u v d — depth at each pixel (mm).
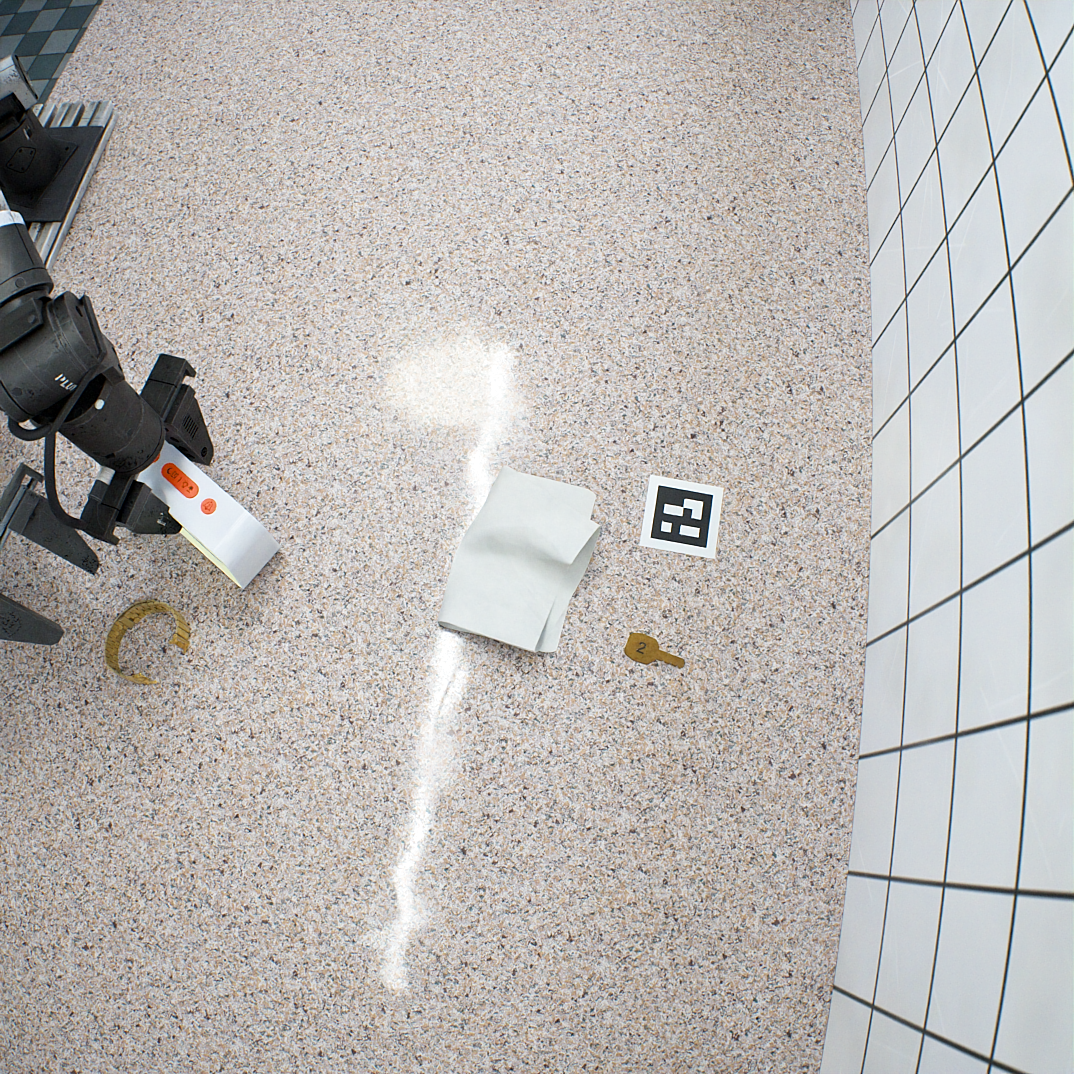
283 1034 661
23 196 856
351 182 898
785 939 685
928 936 523
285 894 696
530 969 680
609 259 868
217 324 849
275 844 708
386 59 952
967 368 605
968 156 618
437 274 863
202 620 763
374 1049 659
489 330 845
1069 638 426
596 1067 655
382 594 771
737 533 786
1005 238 549
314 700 744
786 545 783
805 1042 658
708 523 789
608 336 843
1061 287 468
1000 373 549
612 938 687
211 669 751
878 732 692
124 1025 658
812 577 774
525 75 942
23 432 538
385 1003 671
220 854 705
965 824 509
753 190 895
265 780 724
